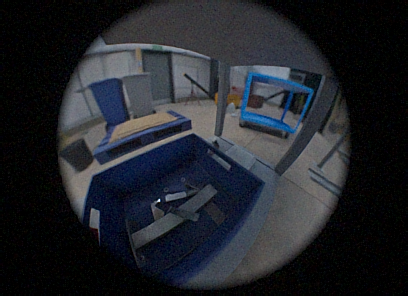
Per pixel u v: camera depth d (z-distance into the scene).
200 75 3.452
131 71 1.704
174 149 0.292
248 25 0.067
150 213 0.189
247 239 0.140
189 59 2.705
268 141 0.914
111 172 0.155
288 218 0.241
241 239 0.144
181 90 3.275
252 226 0.170
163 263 0.082
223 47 0.163
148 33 0.082
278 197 0.359
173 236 0.146
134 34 0.070
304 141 0.205
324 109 0.119
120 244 0.072
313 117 0.158
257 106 2.934
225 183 0.265
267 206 0.214
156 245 0.116
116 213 0.131
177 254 0.107
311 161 0.562
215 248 0.064
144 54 1.677
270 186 0.281
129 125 0.853
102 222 0.073
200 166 0.375
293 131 0.827
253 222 0.180
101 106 0.736
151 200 0.225
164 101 3.066
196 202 0.208
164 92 2.880
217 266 0.089
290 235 0.168
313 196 0.279
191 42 0.143
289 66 0.152
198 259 0.059
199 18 0.066
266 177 0.322
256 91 8.963
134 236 0.102
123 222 0.133
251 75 0.754
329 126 2.092
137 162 0.209
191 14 0.057
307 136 0.192
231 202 0.238
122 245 0.075
